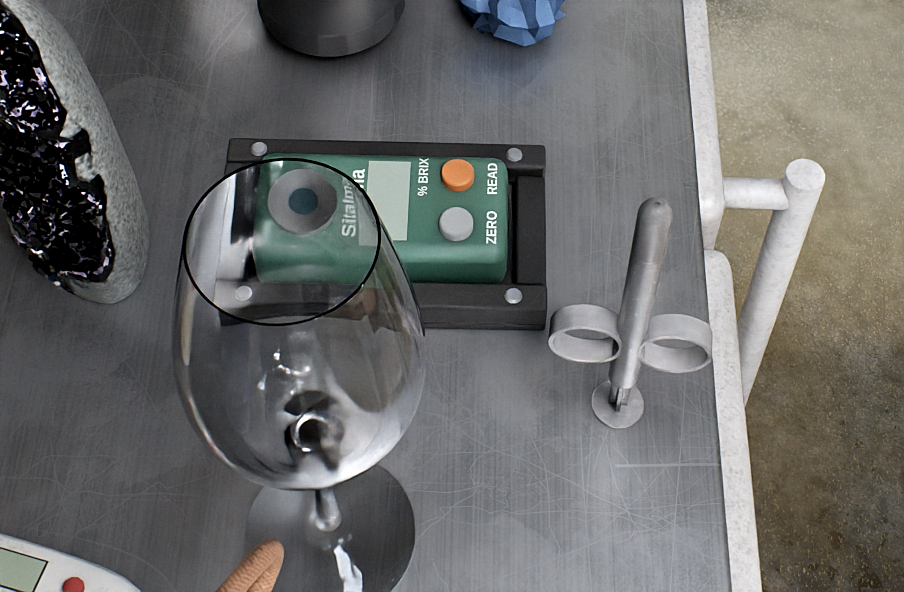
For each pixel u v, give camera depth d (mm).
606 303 680
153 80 749
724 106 1884
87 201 632
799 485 1586
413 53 764
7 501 617
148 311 672
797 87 1905
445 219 655
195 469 628
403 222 660
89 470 626
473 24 768
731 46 1943
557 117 742
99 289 661
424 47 766
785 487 1584
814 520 1563
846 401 1646
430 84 752
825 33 1960
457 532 614
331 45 742
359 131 734
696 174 725
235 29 770
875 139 1859
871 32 1963
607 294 683
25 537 609
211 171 718
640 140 735
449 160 682
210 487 623
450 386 653
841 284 1734
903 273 1745
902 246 1767
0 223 697
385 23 749
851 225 1783
